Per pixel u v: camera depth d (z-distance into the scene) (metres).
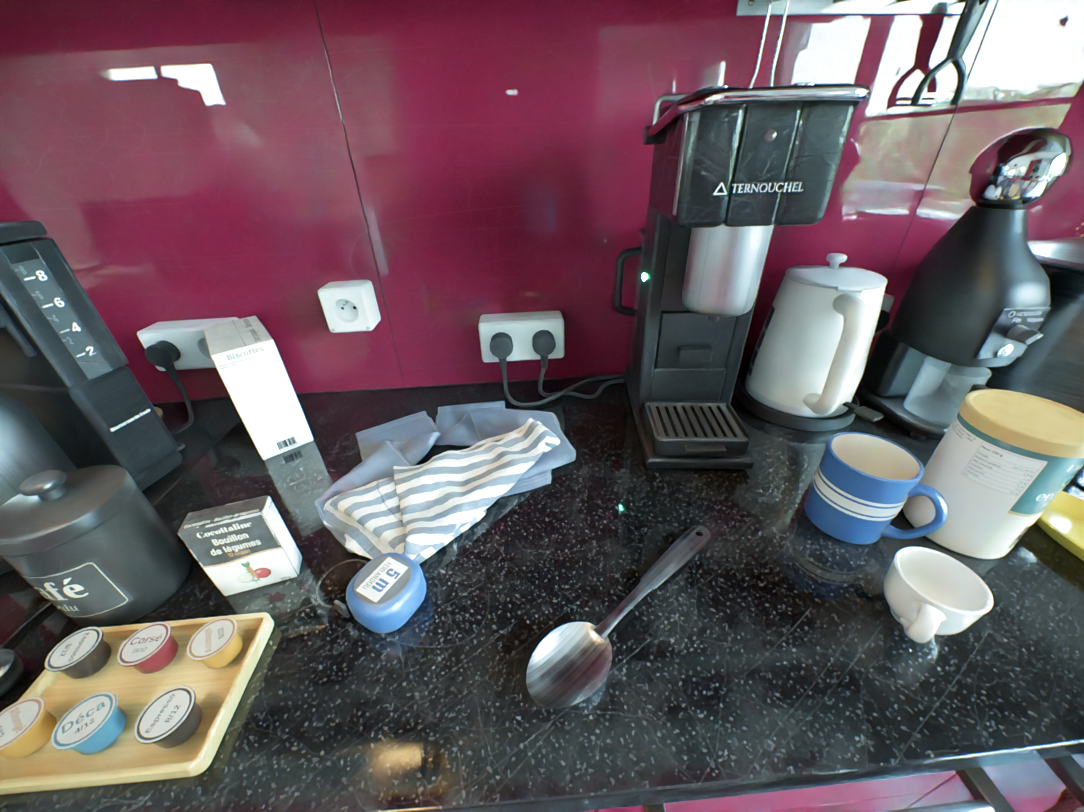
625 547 0.437
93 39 0.484
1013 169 0.446
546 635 0.360
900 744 0.282
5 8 0.463
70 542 0.328
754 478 0.521
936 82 0.557
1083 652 0.326
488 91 0.536
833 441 0.439
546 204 0.613
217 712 0.311
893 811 0.295
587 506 0.491
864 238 0.666
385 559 0.390
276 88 0.521
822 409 0.535
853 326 0.476
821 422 0.590
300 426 0.606
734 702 0.310
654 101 0.552
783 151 0.350
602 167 0.591
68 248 0.604
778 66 0.539
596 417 0.655
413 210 0.607
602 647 0.344
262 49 0.500
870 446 0.441
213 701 0.318
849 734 0.289
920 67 0.547
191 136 0.542
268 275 0.643
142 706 0.315
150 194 0.574
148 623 0.364
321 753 0.291
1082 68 0.555
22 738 0.278
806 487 0.503
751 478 0.521
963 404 0.392
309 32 0.494
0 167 0.545
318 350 0.715
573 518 0.475
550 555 0.432
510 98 0.542
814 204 0.369
